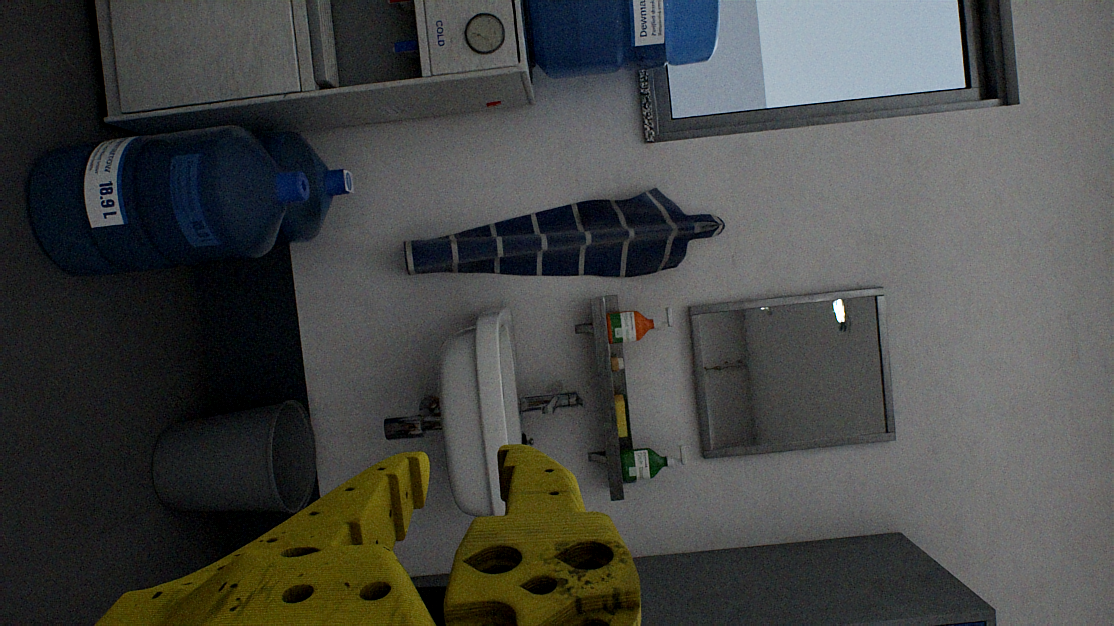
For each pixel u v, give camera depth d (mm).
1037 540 1910
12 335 1298
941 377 1899
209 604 76
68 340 1443
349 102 1654
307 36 1569
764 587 1685
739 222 1898
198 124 1699
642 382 1926
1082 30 1844
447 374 1581
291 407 1826
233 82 1576
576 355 1929
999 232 1876
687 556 1911
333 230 1936
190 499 1681
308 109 1676
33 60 1417
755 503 1931
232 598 75
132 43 1579
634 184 1903
